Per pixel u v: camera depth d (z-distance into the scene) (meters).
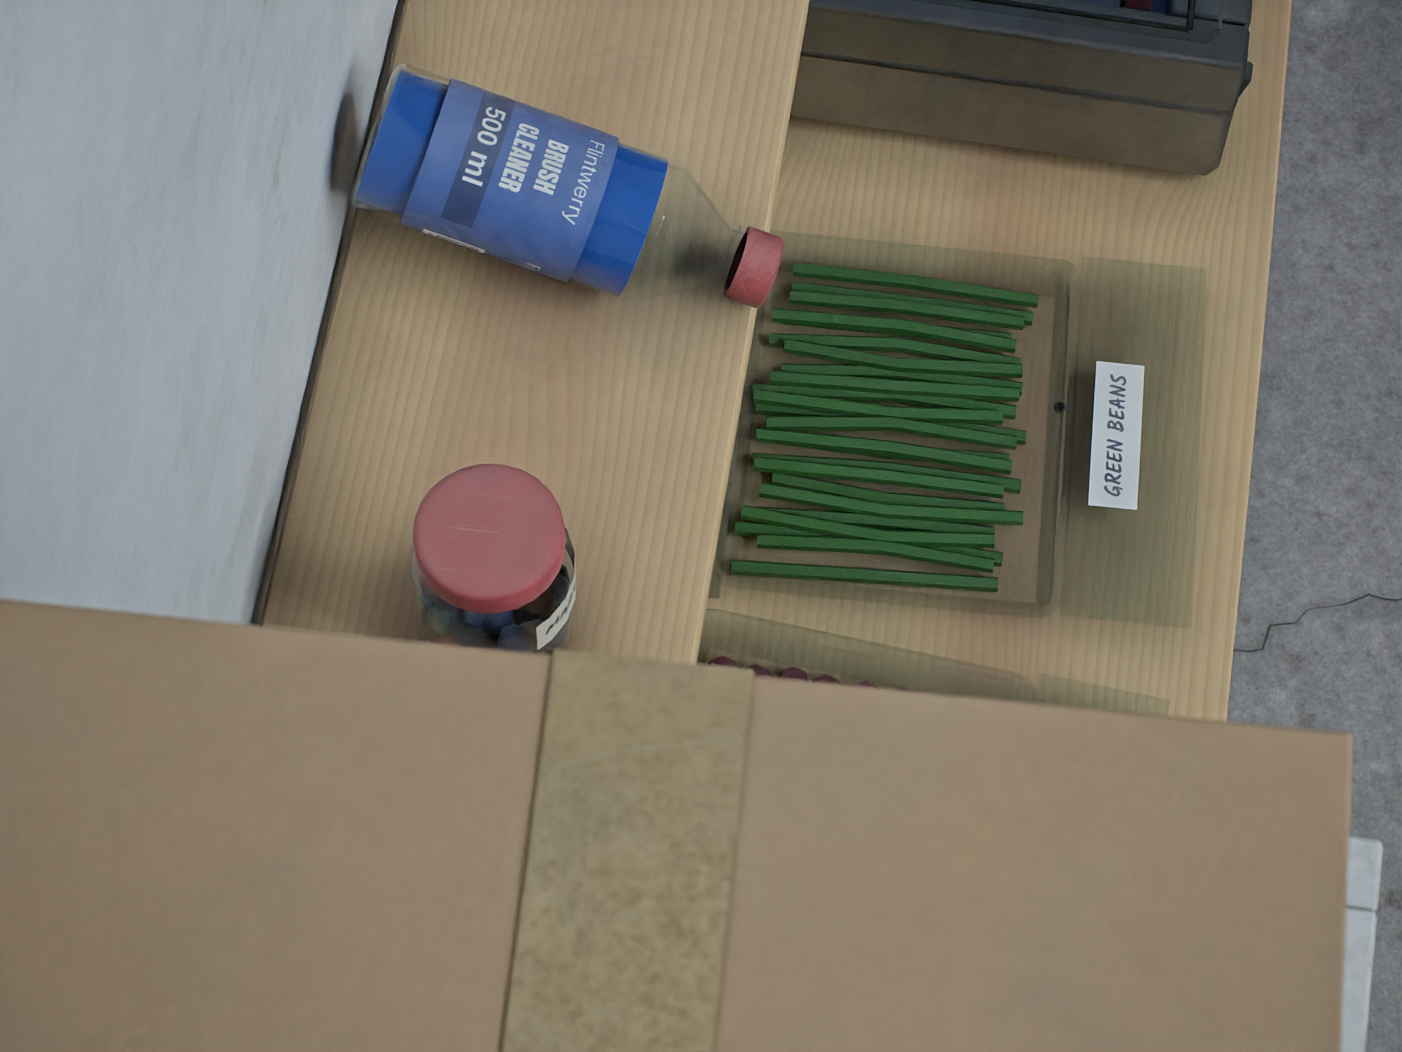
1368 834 3.012
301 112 1.527
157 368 1.313
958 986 0.802
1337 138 3.322
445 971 0.802
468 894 0.811
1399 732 3.055
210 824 0.817
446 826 0.818
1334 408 3.194
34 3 1.056
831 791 0.823
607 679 0.834
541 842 0.816
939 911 0.810
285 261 1.543
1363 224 3.280
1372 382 3.206
